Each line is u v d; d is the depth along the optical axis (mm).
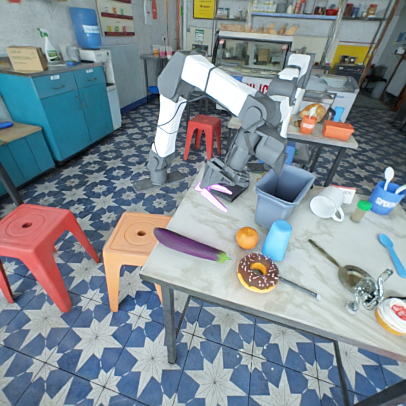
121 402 910
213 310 1225
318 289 549
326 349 1109
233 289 535
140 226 1080
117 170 2301
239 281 553
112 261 969
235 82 513
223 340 1110
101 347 1054
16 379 949
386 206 775
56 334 1086
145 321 1157
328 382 1007
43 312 1162
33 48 1797
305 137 1383
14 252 948
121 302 1227
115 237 1016
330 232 712
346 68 4485
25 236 986
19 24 1997
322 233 706
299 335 1151
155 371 995
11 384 935
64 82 2061
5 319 1127
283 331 1162
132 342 1078
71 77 2121
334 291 548
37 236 990
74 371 979
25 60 1806
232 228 699
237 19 4640
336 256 636
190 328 1145
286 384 989
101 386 945
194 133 2876
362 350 1118
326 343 1131
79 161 2398
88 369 987
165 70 559
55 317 1146
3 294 1224
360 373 1042
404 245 688
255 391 963
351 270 590
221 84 517
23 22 2023
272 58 4710
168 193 2044
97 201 1892
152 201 1940
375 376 1038
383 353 463
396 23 6242
